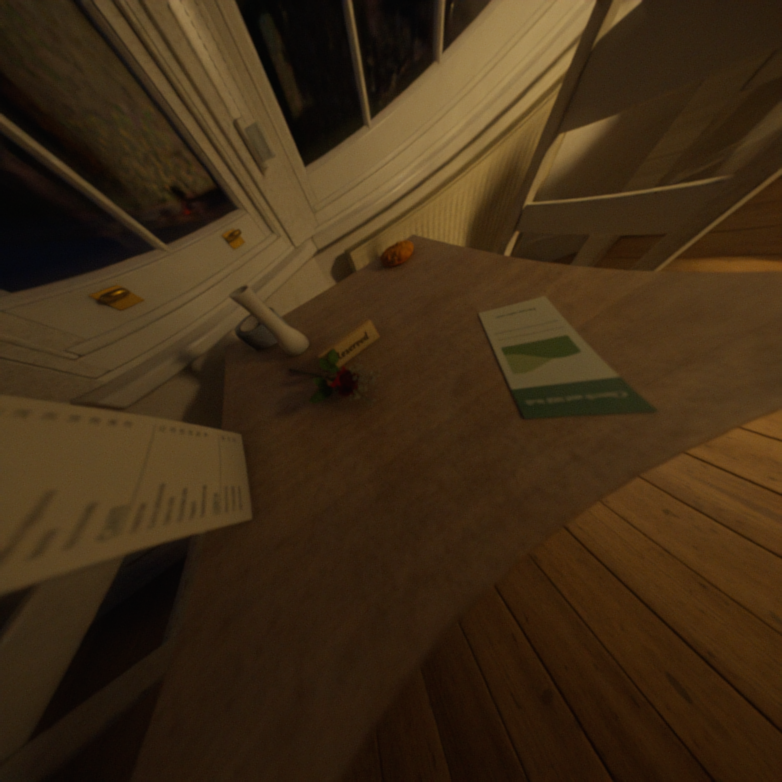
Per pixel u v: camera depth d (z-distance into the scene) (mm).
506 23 731
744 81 559
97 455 168
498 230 1017
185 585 357
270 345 433
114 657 883
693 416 171
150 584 978
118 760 751
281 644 165
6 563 125
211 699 166
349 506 200
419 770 563
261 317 313
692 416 171
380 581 163
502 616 611
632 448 166
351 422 257
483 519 164
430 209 759
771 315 199
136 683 295
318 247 679
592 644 569
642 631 567
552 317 255
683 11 340
